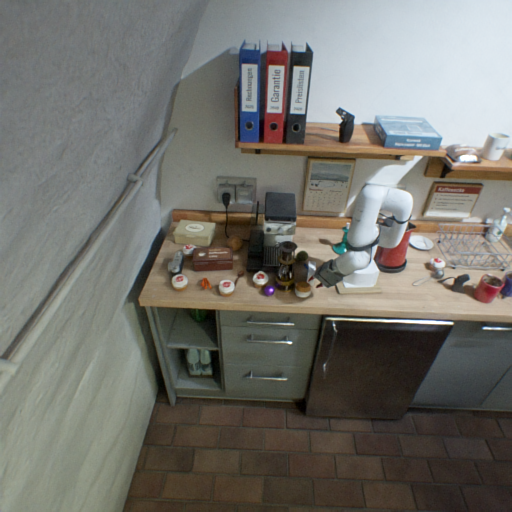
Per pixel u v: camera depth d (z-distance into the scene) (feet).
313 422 6.467
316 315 4.956
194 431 6.256
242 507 5.375
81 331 3.536
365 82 4.861
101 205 3.057
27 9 1.117
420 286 5.063
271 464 5.875
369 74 4.799
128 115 2.986
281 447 6.097
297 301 4.735
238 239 5.483
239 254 5.503
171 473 5.708
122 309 4.943
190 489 5.539
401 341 5.056
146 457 5.905
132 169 3.855
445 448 6.198
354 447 6.163
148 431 6.226
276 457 5.965
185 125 5.283
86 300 3.483
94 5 1.519
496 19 4.388
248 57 3.871
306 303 4.712
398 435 6.349
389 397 5.972
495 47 4.571
